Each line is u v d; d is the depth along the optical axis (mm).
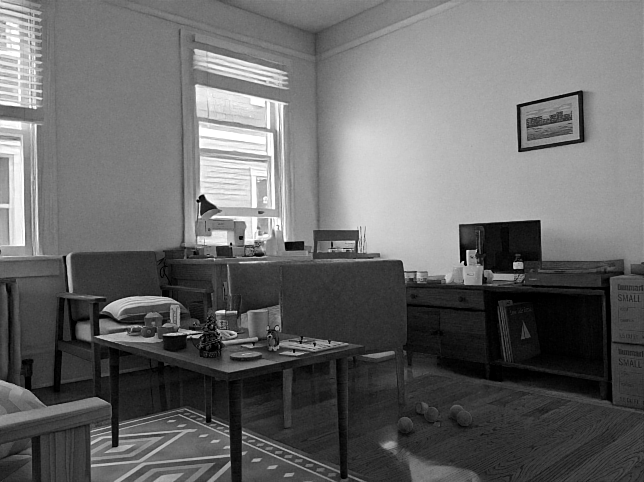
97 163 3534
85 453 803
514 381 3119
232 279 2953
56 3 3389
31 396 939
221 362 1630
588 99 3142
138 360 3666
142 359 3685
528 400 2736
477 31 3667
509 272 3333
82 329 2983
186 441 2254
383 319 2661
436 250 3926
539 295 3328
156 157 3812
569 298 3195
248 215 4384
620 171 3020
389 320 2680
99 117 3551
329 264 2522
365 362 3729
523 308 3224
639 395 2546
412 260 4086
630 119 2980
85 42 3503
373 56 4355
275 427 2417
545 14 3324
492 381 3131
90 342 2906
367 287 2618
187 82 3973
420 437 2247
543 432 2270
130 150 3686
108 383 3309
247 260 3431
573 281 2796
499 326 3139
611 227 3057
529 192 3408
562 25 3248
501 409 2599
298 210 4683
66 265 3195
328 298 2505
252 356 1660
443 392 2923
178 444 2221
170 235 3868
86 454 804
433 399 2795
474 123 3690
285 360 1640
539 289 2898
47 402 2917
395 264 2715
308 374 3416
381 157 4302
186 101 3963
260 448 2154
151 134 3792
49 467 769
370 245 4397
